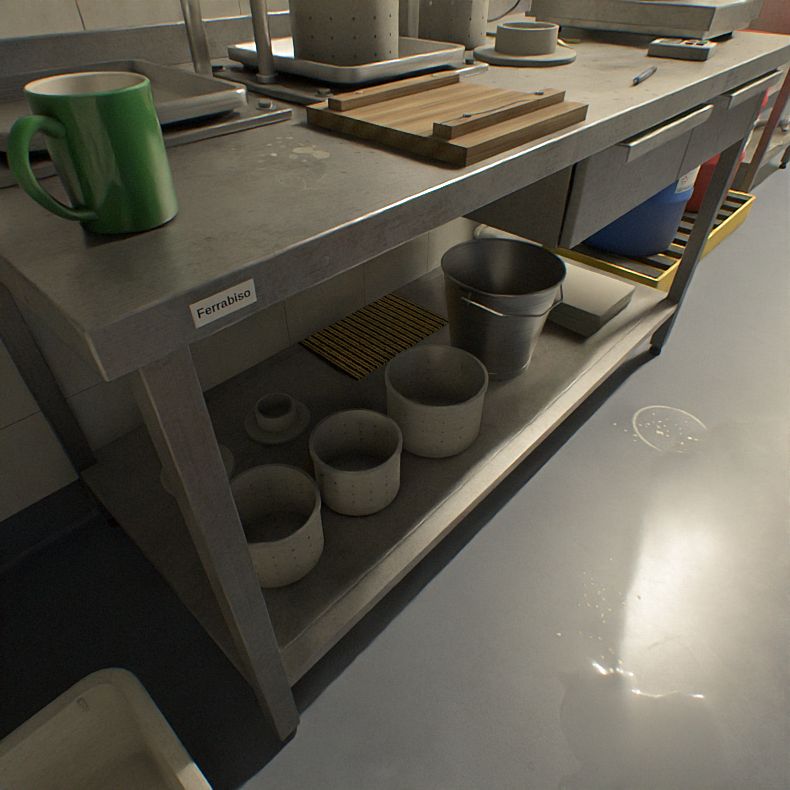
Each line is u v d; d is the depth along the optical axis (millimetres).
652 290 1661
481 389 1074
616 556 1179
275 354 1408
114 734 853
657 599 1103
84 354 340
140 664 1005
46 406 990
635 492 1314
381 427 1066
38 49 798
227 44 991
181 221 430
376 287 1654
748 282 2106
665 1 1084
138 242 401
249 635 654
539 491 1317
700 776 871
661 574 1146
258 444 1160
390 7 781
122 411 1198
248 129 632
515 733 918
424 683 980
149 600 1101
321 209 449
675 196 1887
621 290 1528
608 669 998
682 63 954
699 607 1090
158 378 397
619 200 900
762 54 1026
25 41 783
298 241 402
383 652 1022
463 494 1056
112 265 373
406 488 1068
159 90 724
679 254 2056
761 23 2349
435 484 1076
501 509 1276
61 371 1059
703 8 1026
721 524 1243
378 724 929
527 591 1117
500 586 1125
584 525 1241
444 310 1573
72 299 338
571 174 781
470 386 1202
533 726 926
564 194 798
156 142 394
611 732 919
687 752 897
